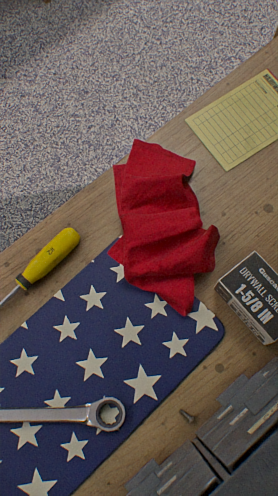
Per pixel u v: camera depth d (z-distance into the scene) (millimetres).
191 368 606
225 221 664
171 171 669
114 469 577
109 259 650
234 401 489
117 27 1850
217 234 636
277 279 588
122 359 611
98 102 1756
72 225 668
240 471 328
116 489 570
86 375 606
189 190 662
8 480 573
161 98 1755
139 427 590
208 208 671
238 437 381
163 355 611
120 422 579
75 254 656
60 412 587
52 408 588
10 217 1635
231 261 648
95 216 671
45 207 1642
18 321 631
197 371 607
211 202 673
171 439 585
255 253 598
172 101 1750
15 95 1773
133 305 631
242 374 587
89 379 605
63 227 668
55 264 637
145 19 1857
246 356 611
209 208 670
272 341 569
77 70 1798
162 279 629
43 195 1655
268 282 587
